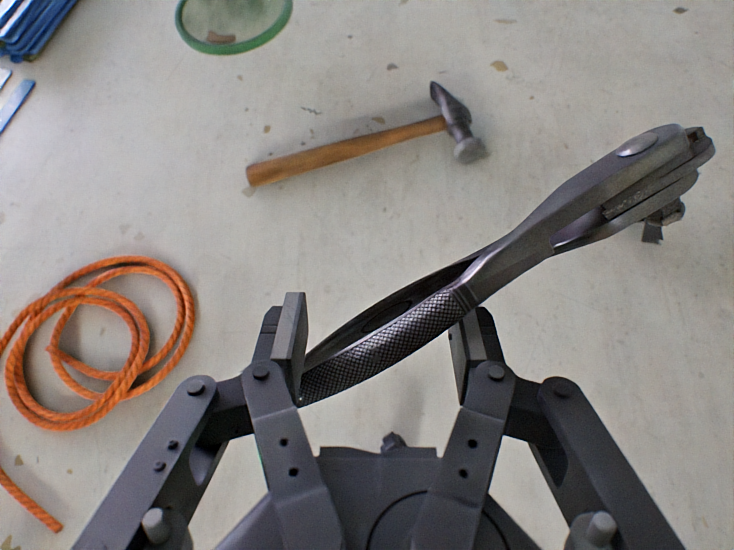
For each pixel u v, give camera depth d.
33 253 0.605
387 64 0.682
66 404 0.522
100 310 0.564
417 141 0.623
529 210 0.569
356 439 0.482
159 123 0.674
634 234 0.546
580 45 0.666
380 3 0.733
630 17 0.679
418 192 0.592
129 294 0.570
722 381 0.475
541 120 0.620
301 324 0.183
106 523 0.116
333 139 0.636
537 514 0.442
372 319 0.201
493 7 0.710
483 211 0.574
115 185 0.637
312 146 0.635
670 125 0.168
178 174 0.635
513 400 0.151
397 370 0.507
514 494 0.450
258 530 0.116
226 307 0.552
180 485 0.133
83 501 0.480
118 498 0.121
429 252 0.558
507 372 0.154
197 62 0.716
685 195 0.560
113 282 0.578
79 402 0.522
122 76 0.718
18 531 0.474
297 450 0.126
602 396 0.479
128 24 0.764
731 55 0.636
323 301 0.545
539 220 0.168
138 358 0.519
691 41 0.652
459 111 0.599
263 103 0.672
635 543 0.112
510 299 0.527
